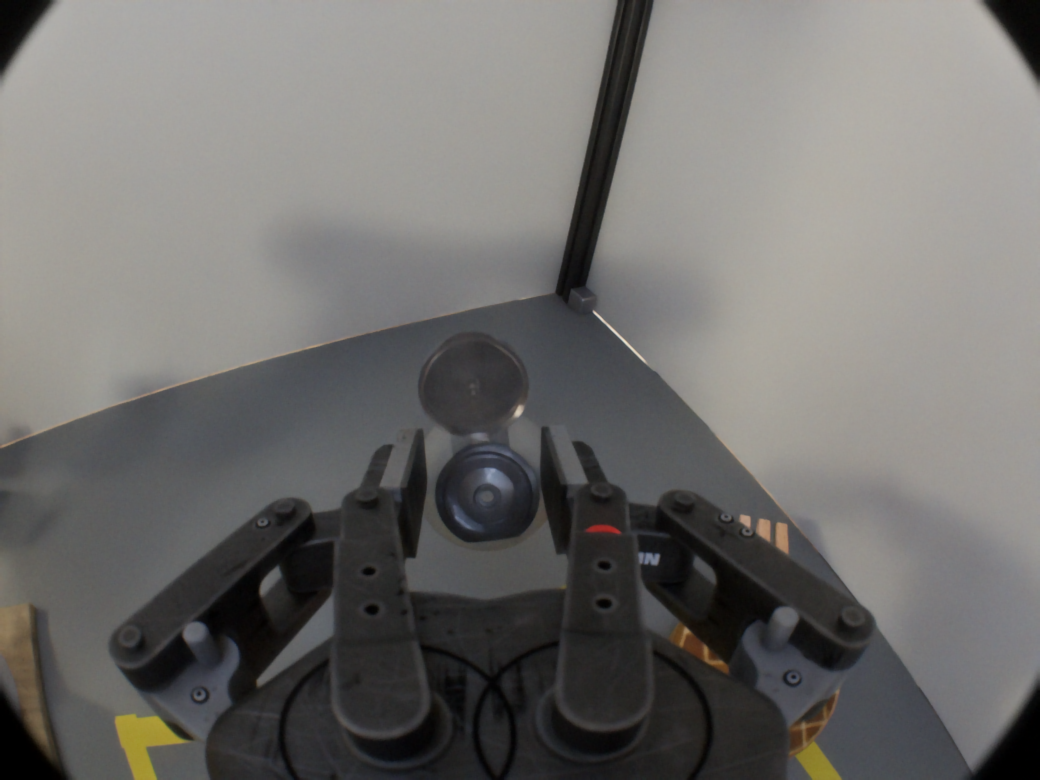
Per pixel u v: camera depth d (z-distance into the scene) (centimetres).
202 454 38.7
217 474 37.5
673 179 46.3
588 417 50.5
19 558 22.7
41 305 27.4
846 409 35.2
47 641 19.0
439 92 39.4
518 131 46.9
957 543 25.0
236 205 36.3
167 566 29.6
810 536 41.0
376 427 45.2
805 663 5.8
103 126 22.7
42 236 24.0
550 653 6.1
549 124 48.0
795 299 37.8
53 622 20.7
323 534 9.2
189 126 28.4
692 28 35.7
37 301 26.9
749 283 42.0
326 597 9.6
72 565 25.5
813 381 38.1
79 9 13.2
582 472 11.3
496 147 47.1
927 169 22.0
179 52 23.1
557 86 44.7
